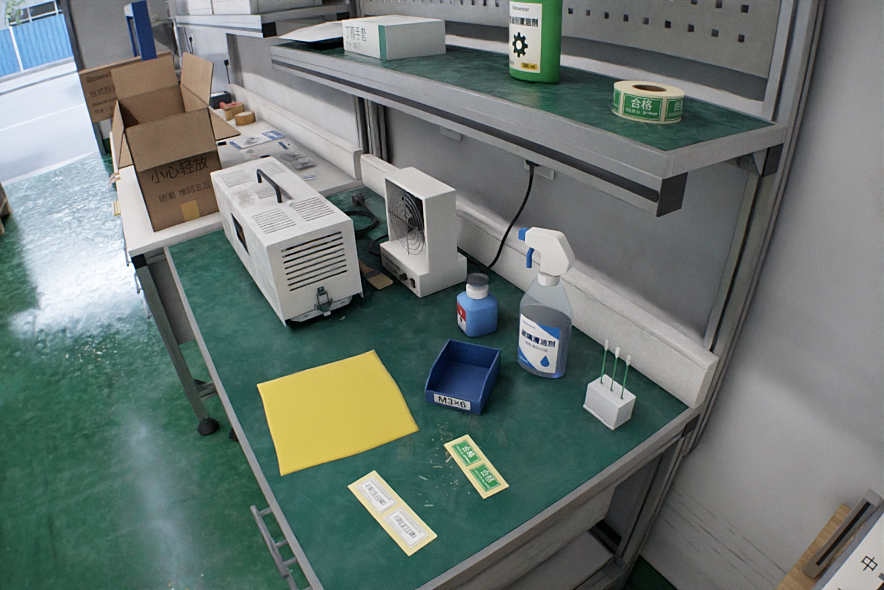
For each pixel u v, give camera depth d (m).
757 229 0.656
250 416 0.841
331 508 0.699
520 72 0.710
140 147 1.283
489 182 1.226
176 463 1.669
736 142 0.508
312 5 1.446
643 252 0.914
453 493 0.719
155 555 1.377
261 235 0.935
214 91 3.675
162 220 1.432
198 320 1.066
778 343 0.739
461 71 0.782
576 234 1.045
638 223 0.900
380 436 0.806
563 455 0.768
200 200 1.473
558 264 0.787
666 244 0.864
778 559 0.854
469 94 0.656
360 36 0.963
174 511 1.510
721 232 0.763
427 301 1.102
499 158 1.161
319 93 1.906
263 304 1.108
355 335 1.014
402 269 1.133
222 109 2.694
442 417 0.838
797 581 0.596
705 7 0.590
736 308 0.729
